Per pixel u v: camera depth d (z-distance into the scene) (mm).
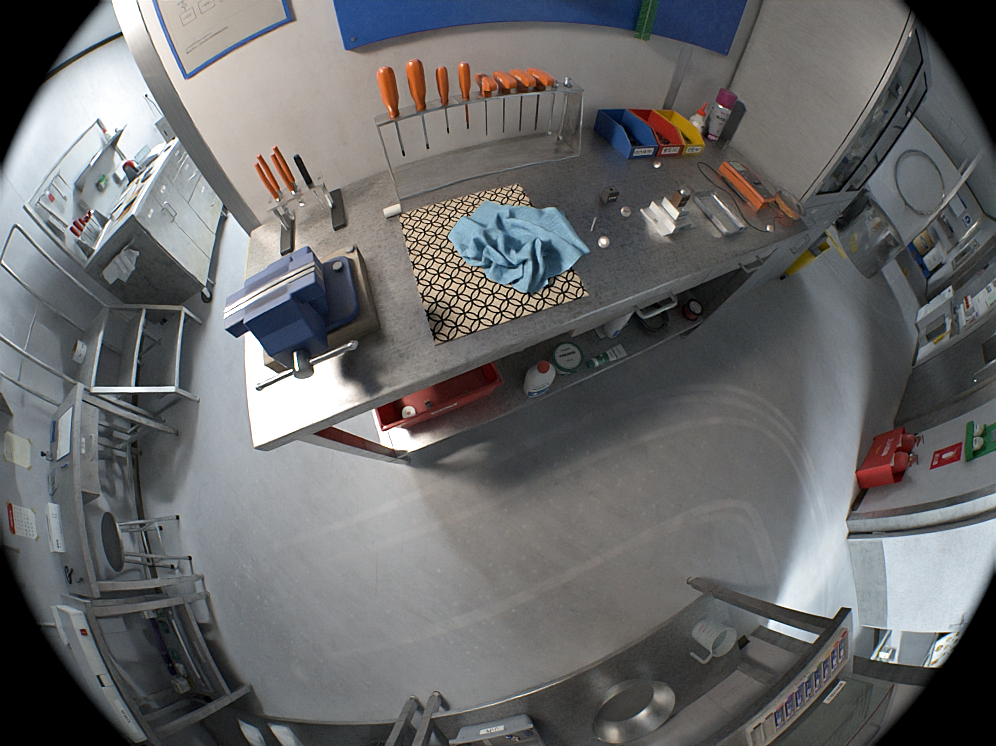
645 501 1145
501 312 487
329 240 554
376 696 774
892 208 1298
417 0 309
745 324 1474
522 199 589
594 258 536
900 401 1263
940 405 697
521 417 1281
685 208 540
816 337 1461
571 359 1082
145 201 821
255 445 399
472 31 413
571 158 659
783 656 558
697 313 1197
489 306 491
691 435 1247
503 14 384
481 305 492
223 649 730
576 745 564
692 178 662
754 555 1009
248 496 1097
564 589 1014
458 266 521
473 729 591
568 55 518
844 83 270
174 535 947
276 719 499
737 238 583
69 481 339
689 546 1059
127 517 812
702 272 549
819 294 1608
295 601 931
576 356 1087
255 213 559
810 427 1237
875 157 573
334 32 311
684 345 1415
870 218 1422
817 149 494
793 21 265
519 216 550
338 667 820
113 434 929
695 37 470
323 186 517
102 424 815
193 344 1389
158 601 522
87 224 609
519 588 1018
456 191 602
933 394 829
